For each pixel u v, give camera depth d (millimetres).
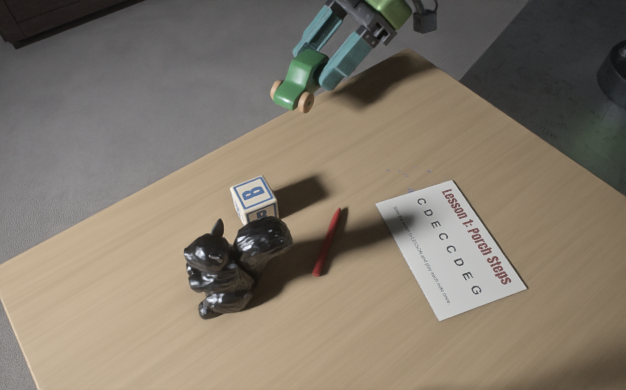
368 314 452
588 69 866
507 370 420
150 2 1657
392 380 415
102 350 433
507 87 839
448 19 1583
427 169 557
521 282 468
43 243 501
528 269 479
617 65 802
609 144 757
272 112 1327
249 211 477
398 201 528
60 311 455
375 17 509
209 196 536
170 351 432
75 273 479
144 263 486
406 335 439
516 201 529
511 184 543
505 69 868
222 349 433
